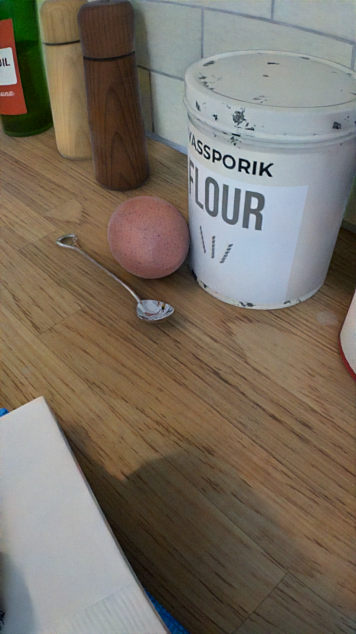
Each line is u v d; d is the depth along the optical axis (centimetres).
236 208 27.3
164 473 24.4
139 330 31.5
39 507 16.1
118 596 13.9
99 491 23.8
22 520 15.8
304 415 26.8
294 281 31.2
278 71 26.3
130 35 34.9
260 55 29.1
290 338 30.9
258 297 31.9
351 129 23.8
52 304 33.3
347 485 23.9
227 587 20.6
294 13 31.7
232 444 25.6
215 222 29.0
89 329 31.6
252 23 34.9
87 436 26.0
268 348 30.3
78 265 36.3
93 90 37.4
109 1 33.3
